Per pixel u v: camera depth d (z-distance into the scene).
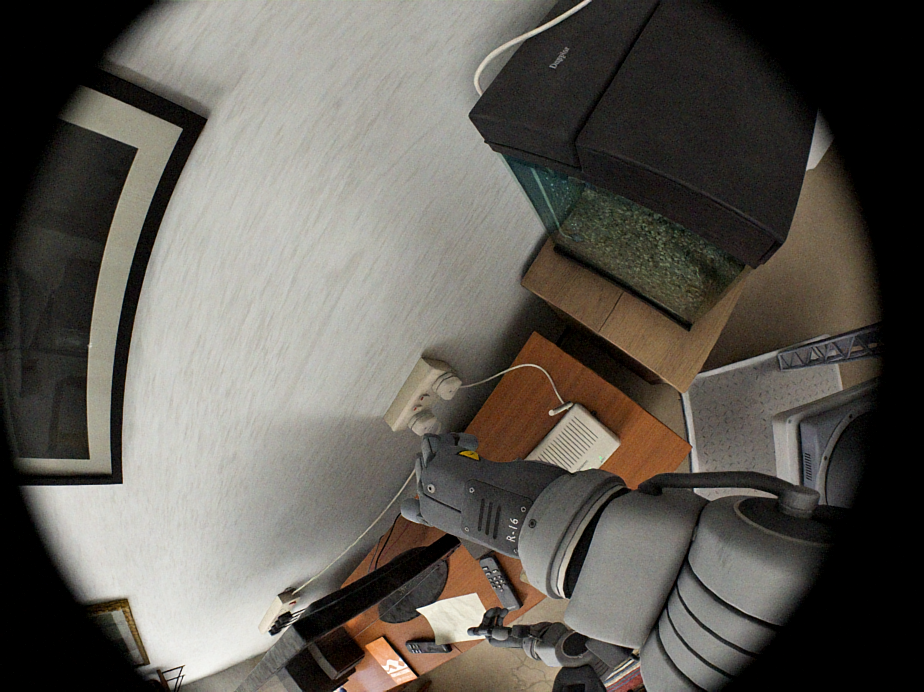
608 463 0.567
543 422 0.653
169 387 0.260
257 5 0.130
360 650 0.812
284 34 0.160
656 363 0.481
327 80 0.211
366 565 0.856
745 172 0.142
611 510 0.096
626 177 0.215
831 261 0.633
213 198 0.208
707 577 0.058
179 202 0.188
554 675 0.962
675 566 0.076
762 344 0.808
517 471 0.152
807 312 0.701
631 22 0.186
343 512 0.731
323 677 0.730
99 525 0.234
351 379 0.472
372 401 0.545
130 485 0.260
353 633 0.573
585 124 0.213
